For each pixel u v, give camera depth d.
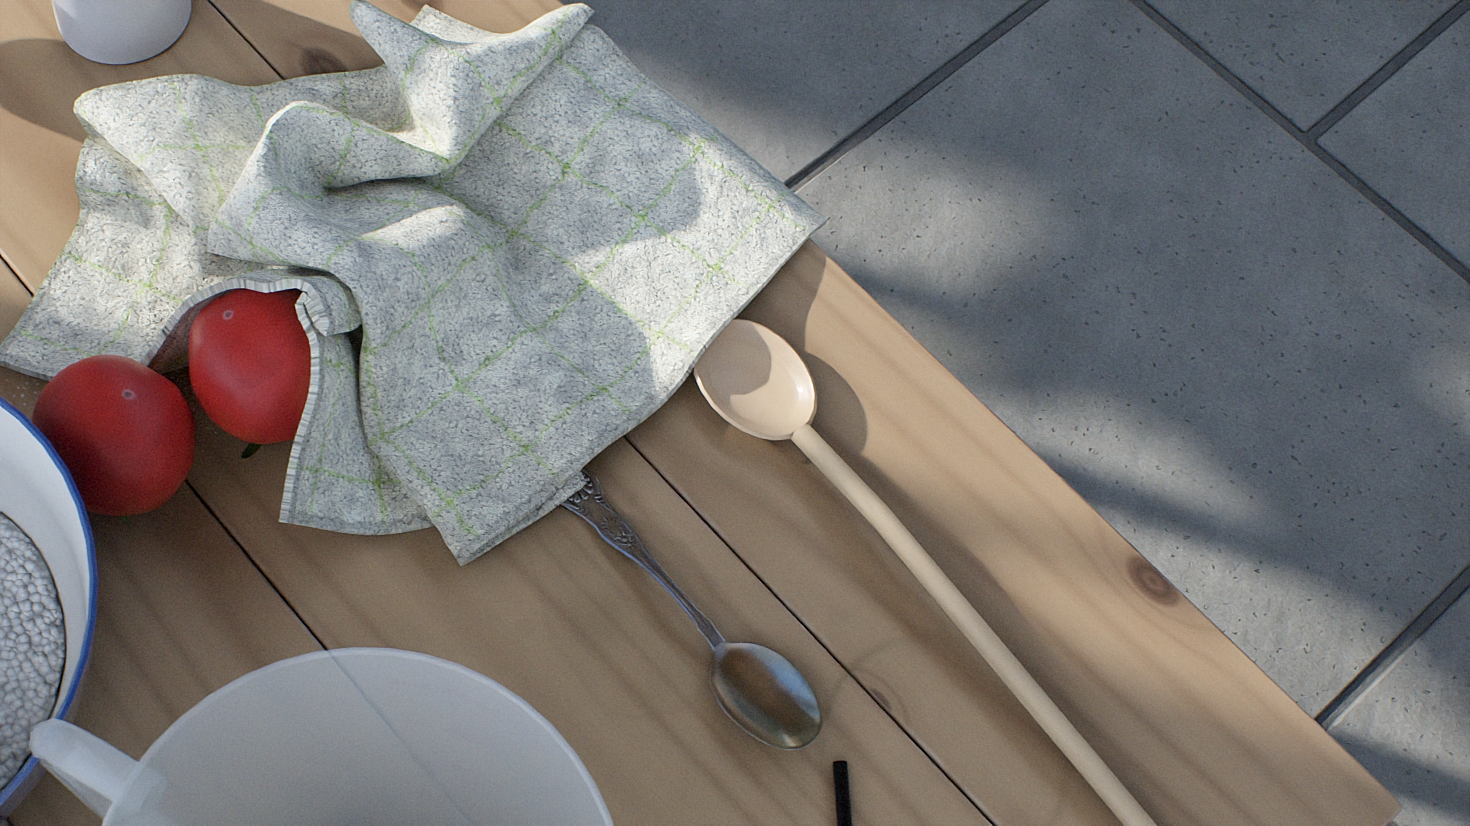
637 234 0.734
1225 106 1.666
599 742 0.648
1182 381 1.543
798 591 0.673
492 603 0.670
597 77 0.755
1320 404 1.534
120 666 0.659
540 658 0.661
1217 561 1.472
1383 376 1.546
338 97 0.761
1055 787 0.642
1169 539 1.480
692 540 0.681
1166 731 0.651
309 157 0.709
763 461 0.695
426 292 0.678
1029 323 1.566
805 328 0.721
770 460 0.696
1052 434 1.521
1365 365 1.551
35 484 0.631
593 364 0.706
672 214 0.739
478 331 0.698
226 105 0.743
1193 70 1.683
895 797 0.640
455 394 0.694
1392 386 1.542
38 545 0.646
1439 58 1.692
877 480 0.692
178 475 0.650
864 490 0.672
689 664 0.660
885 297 1.576
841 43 1.693
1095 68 1.683
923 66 1.683
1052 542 0.682
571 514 0.686
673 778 0.642
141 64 0.774
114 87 0.726
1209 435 1.521
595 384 0.695
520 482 0.677
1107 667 0.661
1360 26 1.707
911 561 0.661
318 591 0.672
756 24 1.702
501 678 0.658
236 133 0.736
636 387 0.699
